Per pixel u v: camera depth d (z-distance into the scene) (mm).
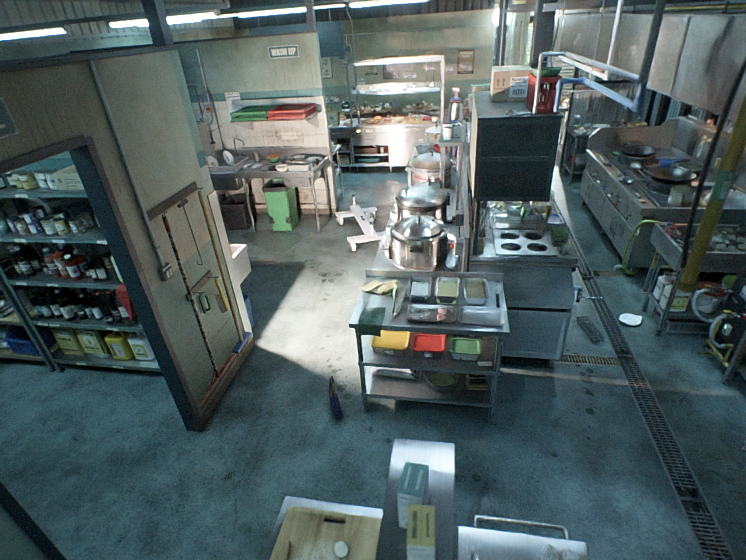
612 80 6709
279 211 6034
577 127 6954
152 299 2586
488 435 2972
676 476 2616
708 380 3254
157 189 2610
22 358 3845
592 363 3592
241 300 3701
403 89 7313
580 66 2393
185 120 2852
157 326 2653
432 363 2906
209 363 3254
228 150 6353
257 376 3635
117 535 2531
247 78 5785
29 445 3151
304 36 5391
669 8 2992
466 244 3033
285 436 3080
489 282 3078
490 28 9458
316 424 3155
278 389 3488
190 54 5752
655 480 2601
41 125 1854
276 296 4702
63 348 3773
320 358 3779
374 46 10060
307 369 3669
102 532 2551
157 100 2576
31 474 2932
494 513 2502
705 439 2818
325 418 3198
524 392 3284
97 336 3598
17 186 2914
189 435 3142
